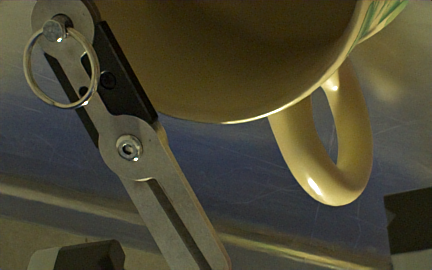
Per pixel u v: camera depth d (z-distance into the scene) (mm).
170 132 369
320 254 361
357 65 338
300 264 361
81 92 253
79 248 167
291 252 362
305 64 268
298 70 264
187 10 318
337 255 361
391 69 335
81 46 248
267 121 355
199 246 257
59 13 251
